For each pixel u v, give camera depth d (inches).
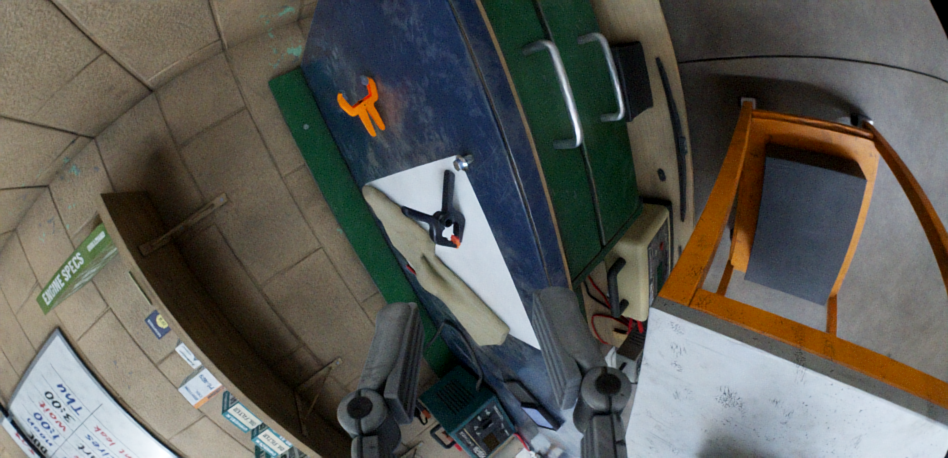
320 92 22.37
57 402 9.55
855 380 2.39
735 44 18.62
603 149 14.76
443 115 11.21
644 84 22.56
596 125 14.11
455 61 8.88
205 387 18.78
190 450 21.50
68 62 4.81
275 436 21.36
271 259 26.11
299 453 23.77
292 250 27.20
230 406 19.24
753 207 20.67
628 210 17.44
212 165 21.33
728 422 6.34
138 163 16.75
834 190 10.84
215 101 20.12
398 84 12.37
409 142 14.79
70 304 12.75
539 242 11.36
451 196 13.39
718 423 6.74
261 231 25.15
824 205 12.05
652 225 26.77
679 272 8.02
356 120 19.09
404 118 13.76
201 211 20.31
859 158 9.09
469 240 15.69
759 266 19.53
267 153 24.16
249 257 24.82
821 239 13.09
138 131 16.08
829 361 3.28
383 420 2.33
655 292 29.79
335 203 28.08
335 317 30.83
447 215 13.64
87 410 12.69
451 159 12.61
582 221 14.59
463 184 13.02
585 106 13.37
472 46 8.20
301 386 29.23
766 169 15.69
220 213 22.56
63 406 10.14
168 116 17.68
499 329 18.12
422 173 15.62
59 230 11.53
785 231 16.09
